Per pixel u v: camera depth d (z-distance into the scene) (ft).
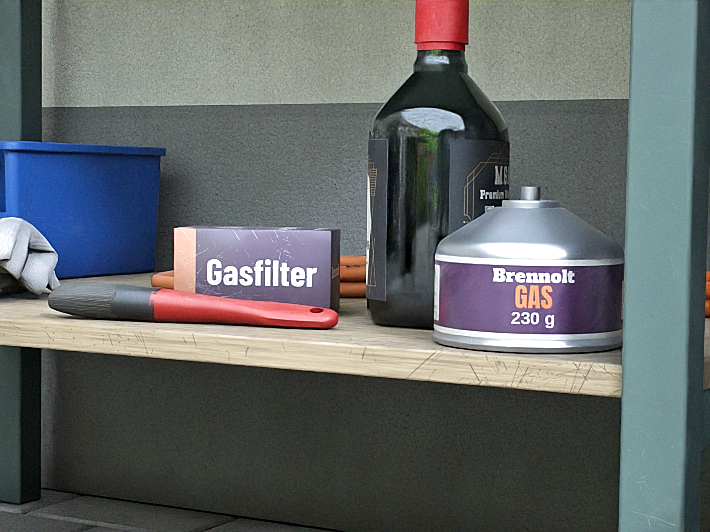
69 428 5.257
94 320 3.170
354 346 2.775
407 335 2.949
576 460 4.344
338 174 4.688
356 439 4.697
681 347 2.457
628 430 2.507
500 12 4.399
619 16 4.225
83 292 3.162
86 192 4.473
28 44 4.987
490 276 2.669
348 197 4.674
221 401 4.940
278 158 4.792
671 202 2.455
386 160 3.076
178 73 4.967
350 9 4.642
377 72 4.605
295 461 4.810
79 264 4.467
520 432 4.425
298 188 4.761
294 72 4.750
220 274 3.321
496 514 4.475
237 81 4.855
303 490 4.800
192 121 4.948
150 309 3.118
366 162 4.638
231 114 4.872
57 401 5.279
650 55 2.461
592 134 4.278
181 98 4.966
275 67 4.783
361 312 3.451
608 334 2.713
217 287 3.324
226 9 4.864
